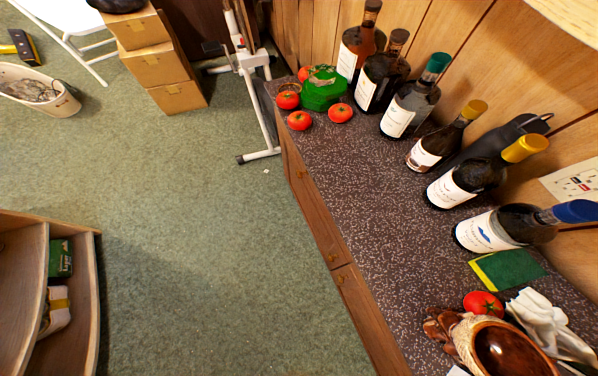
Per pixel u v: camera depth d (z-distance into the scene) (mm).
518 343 400
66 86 2016
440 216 650
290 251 1495
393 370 799
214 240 1523
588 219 375
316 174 700
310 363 1276
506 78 545
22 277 1127
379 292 579
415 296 575
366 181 691
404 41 575
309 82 728
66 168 1723
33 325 1059
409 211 656
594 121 452
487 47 557
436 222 644
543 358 374
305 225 1557
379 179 693
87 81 2038
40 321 1076
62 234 1401
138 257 1485
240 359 1283
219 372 1264
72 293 1331
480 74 594
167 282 1430
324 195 674
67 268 1349
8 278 1128
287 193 1644
